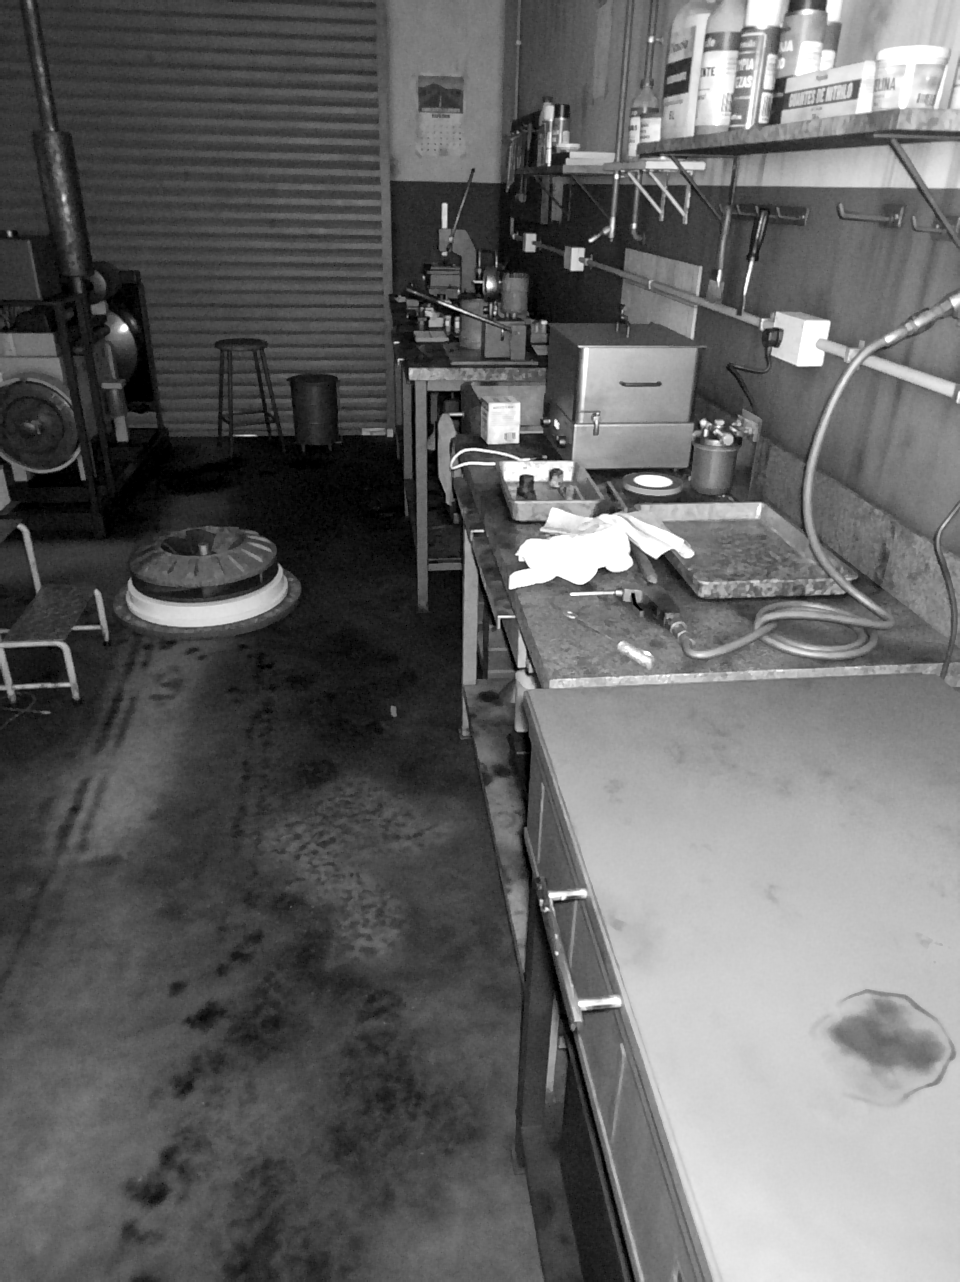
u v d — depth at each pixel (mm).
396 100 4941
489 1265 1337
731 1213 545
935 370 1295
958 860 837
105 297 4254
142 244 5069
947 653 1190
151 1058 1640
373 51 4802
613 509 1747
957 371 1247
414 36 4815
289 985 1794
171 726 2632
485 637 2678
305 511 4363
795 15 1360
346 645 3113
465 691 2491
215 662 2985
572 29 3359
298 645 3106
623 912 769
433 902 2009
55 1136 1503
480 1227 1385
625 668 1171
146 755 2498
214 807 2297
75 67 4678
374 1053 1658
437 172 5127
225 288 5225
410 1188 1437
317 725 2652
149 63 4713
